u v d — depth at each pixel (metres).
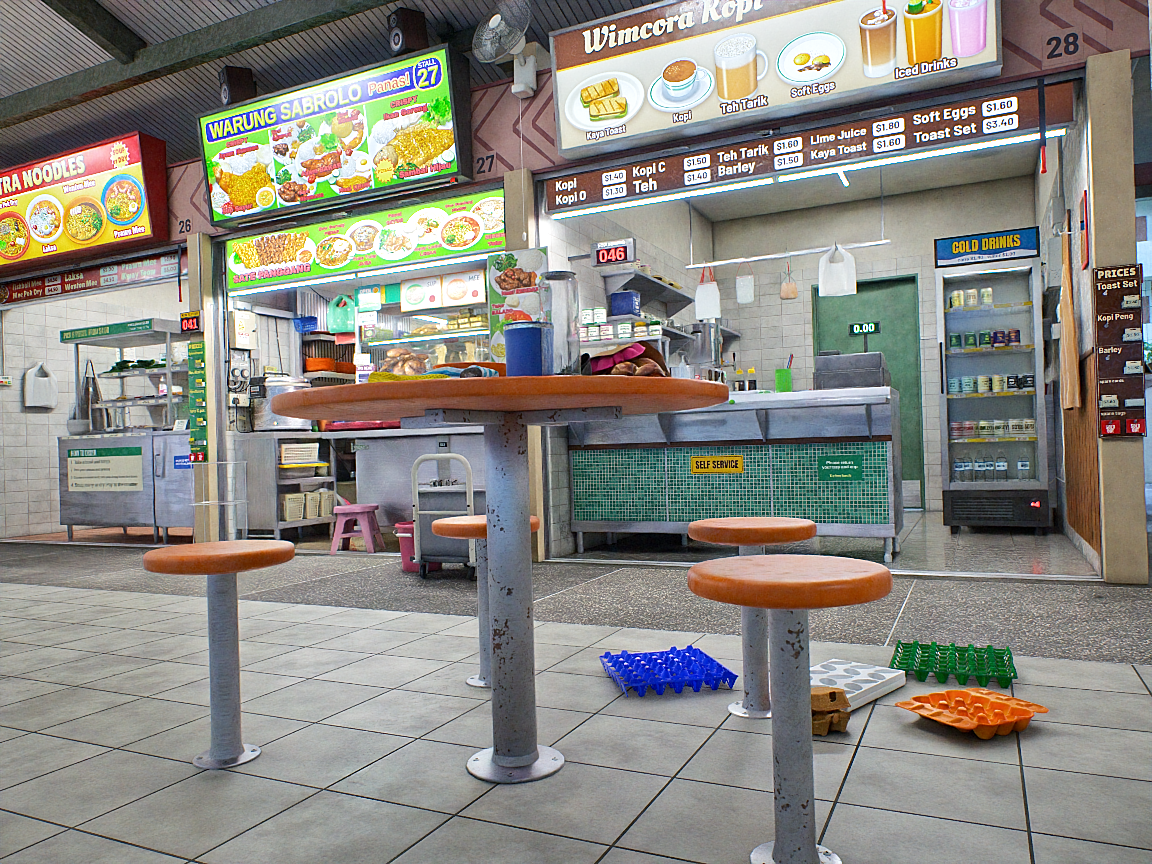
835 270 4.848
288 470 6.095
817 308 7.718
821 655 2.496
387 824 1.449
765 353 7.823
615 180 4.662
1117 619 2.852
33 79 6.054
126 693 2.317
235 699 1.788
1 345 7.378
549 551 4.830
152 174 5.981
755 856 1.288
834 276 4.860
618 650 2.633
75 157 6.217
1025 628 2.761
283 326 6.534
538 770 1.650
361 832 1.422
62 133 6.662
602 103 4.422
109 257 6.374
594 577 4.120
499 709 1.677
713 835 1.372
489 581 1.696
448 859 1.318
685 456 4.765
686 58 4.204
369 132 5.069
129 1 5.219
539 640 2.804
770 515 4.557
